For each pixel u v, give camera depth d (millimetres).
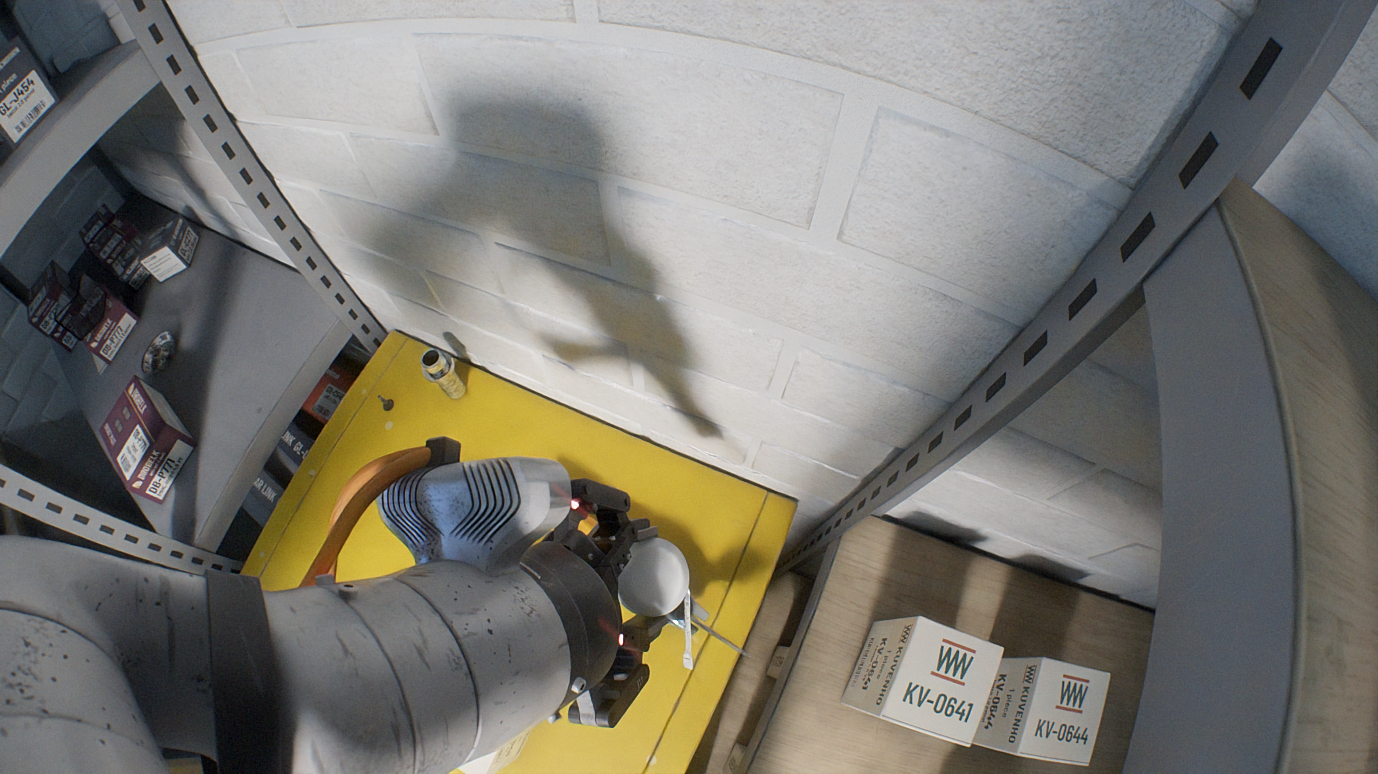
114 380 567
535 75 217
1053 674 307
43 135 177
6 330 597
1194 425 87
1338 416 56
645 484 563
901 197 197
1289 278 76
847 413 362
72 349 605
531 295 415
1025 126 144
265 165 415
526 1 181
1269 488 57
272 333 601
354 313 633
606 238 314
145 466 438
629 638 255
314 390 1001
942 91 150
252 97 313
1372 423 54
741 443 490
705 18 164
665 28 175
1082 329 158
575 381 538
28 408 703
